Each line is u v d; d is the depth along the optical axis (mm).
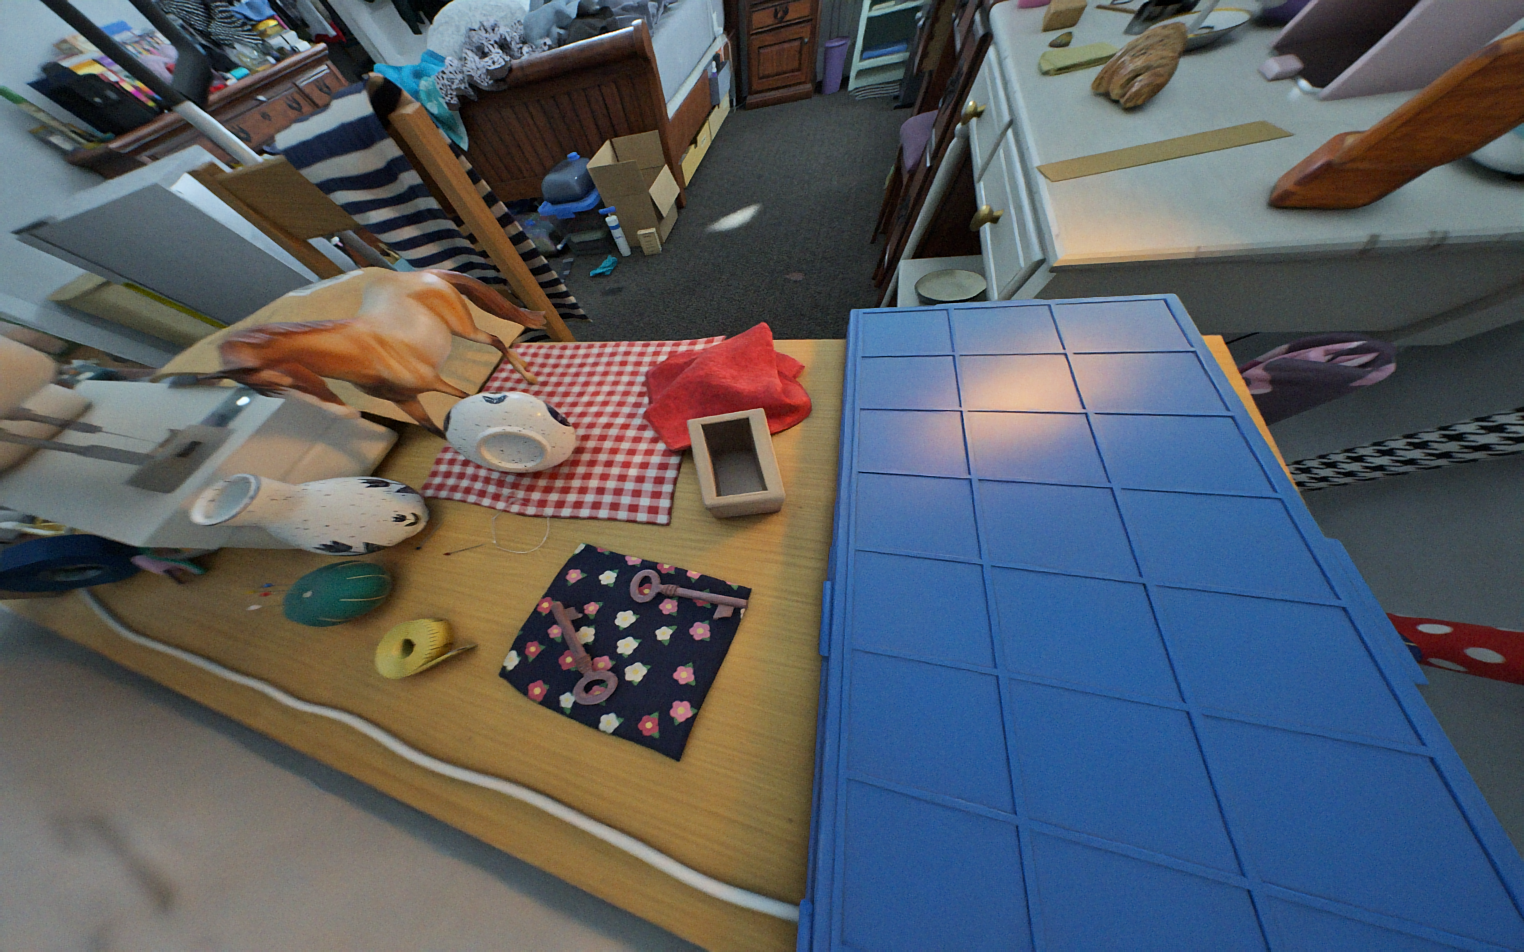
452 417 196
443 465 289
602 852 155
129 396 285
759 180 1908
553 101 1569
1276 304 305
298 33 2224
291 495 191
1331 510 389
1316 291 288
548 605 213
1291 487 151
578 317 542
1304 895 100
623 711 178
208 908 136
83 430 191
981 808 121
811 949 115
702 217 1838
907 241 972
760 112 2358
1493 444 271
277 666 233
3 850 144
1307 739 115
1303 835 106
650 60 1360
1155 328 202
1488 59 173
